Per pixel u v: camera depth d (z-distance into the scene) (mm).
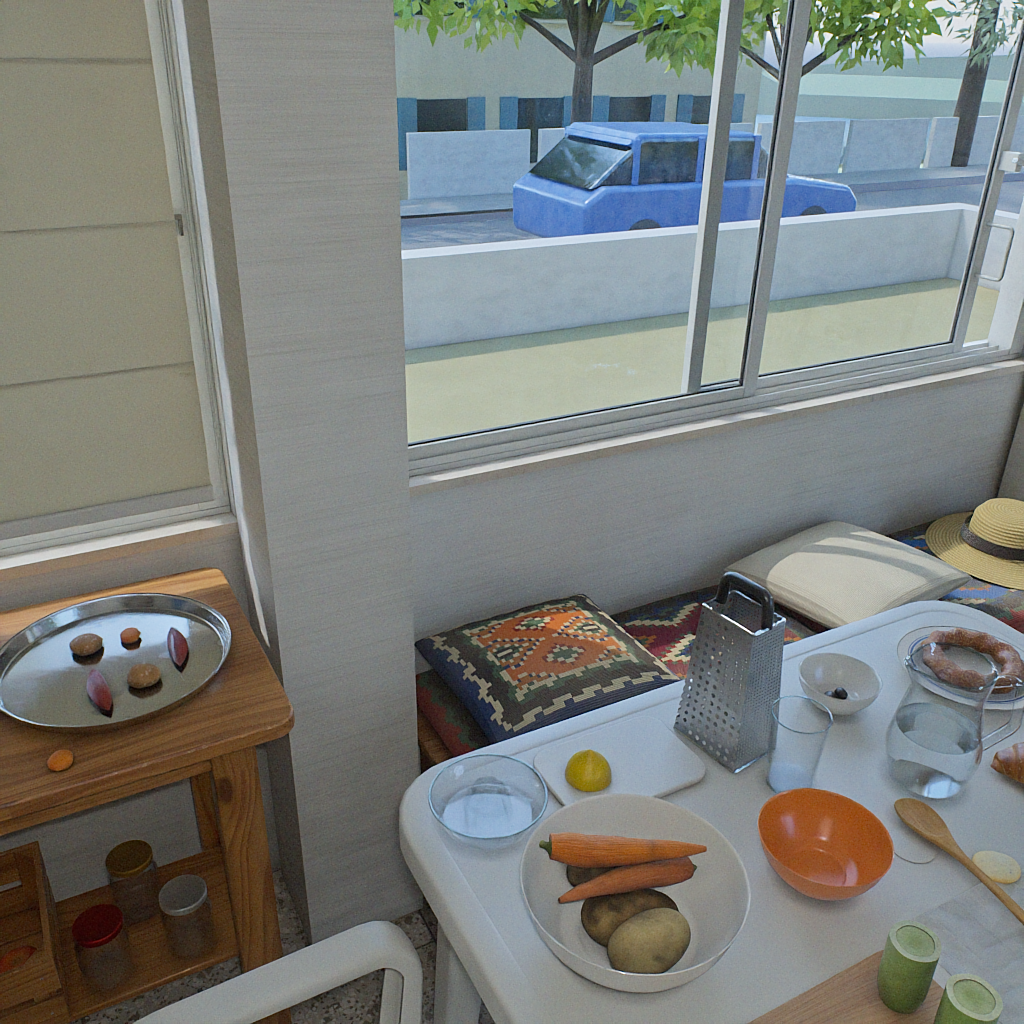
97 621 1402
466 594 1879
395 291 1313
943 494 2511
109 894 1571
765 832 1049
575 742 1210
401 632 1561
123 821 1717
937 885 1032
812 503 2270
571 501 1910
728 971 932
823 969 936
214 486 1564
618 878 928
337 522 1419
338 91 1170
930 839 1074
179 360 1392
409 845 1070
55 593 1486
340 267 1262
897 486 2401
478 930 966
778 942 963
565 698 1608
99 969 1447
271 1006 968
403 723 1645
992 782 1176
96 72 1198
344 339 1306
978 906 1007
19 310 1266
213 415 1434
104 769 1131
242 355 1277
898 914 996
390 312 1322
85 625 1393
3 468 1336
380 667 1570
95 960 1461
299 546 1405
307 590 1443
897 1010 876
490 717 1588
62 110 1198
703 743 1228
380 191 1246
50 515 1387
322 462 1367
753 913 993
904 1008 870
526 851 948
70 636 1367
